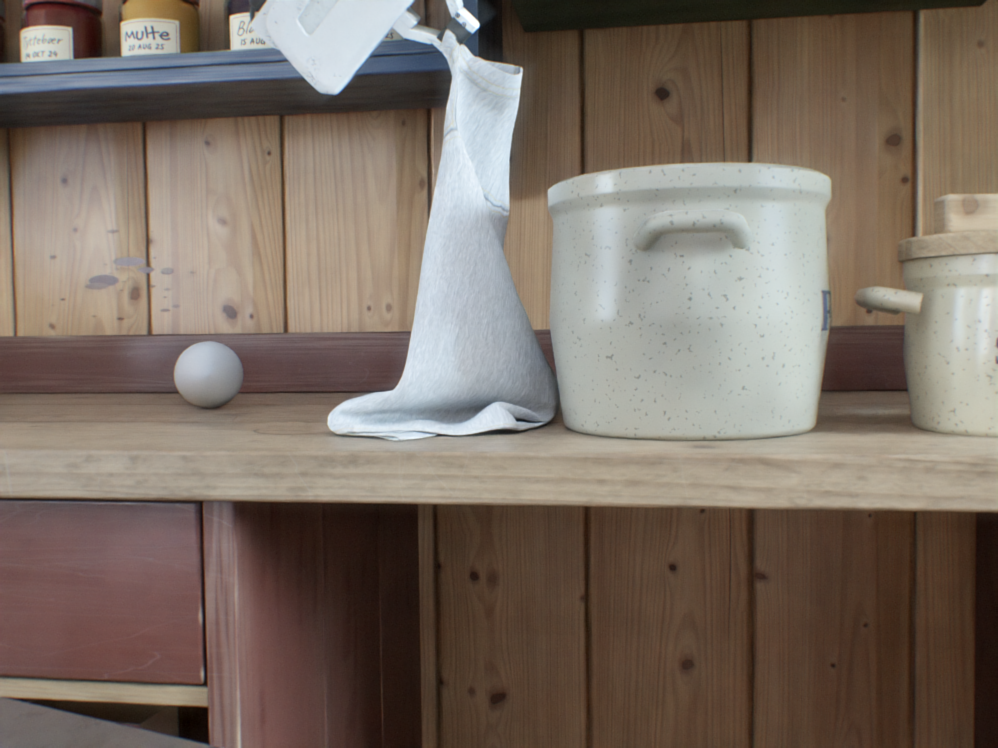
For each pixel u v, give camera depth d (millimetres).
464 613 1144
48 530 648
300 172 1149
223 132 1161
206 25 1158
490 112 725
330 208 1146
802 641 1088
